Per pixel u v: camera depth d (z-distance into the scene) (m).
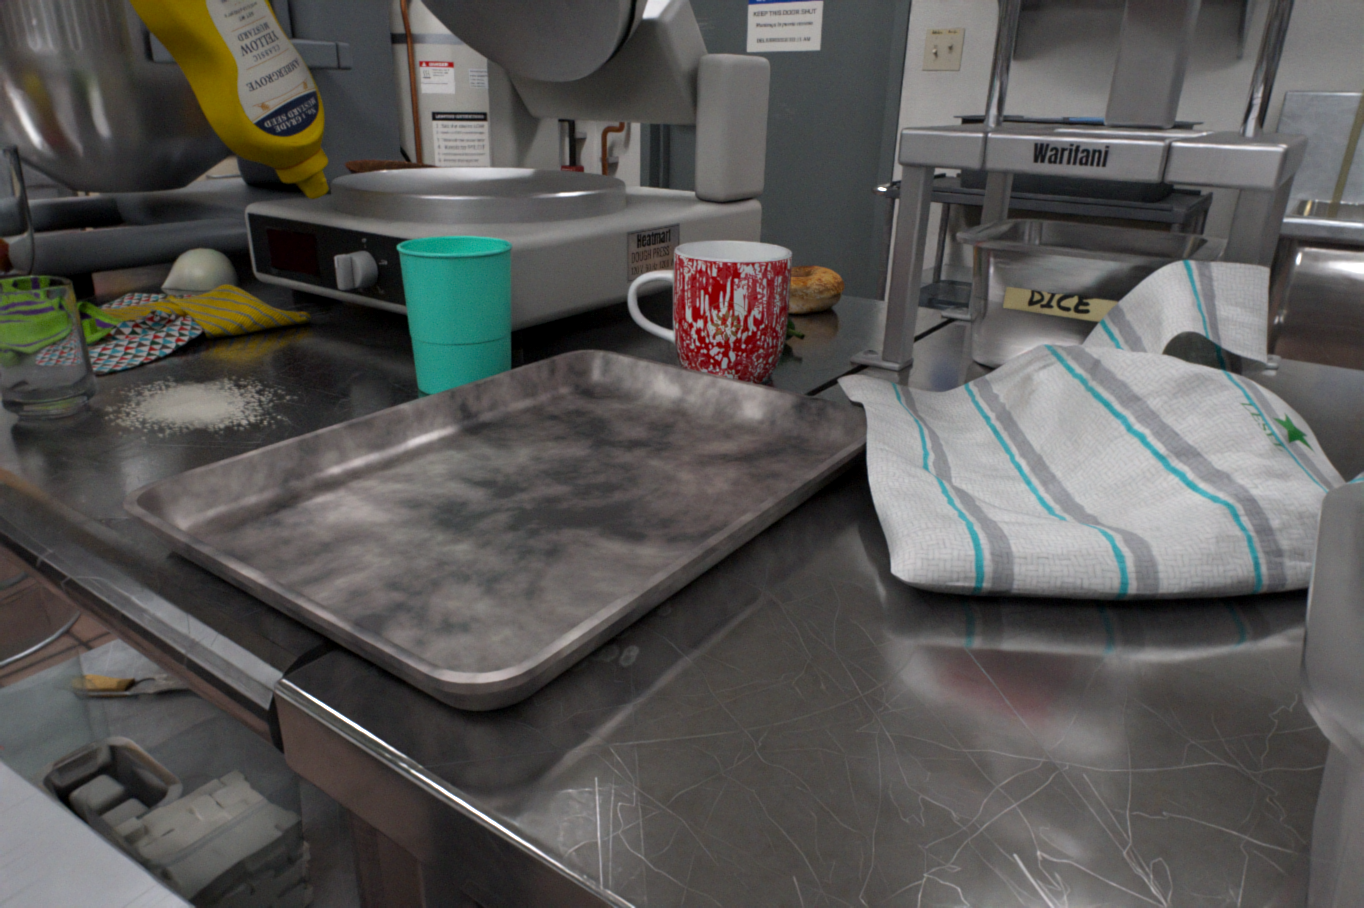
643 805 0.271
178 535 0.371
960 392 0.619
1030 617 0.373
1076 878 0.249
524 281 0.697
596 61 0.845
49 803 0.325
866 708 0.316
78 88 0.899
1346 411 0.632
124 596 0.391
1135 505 0.427
